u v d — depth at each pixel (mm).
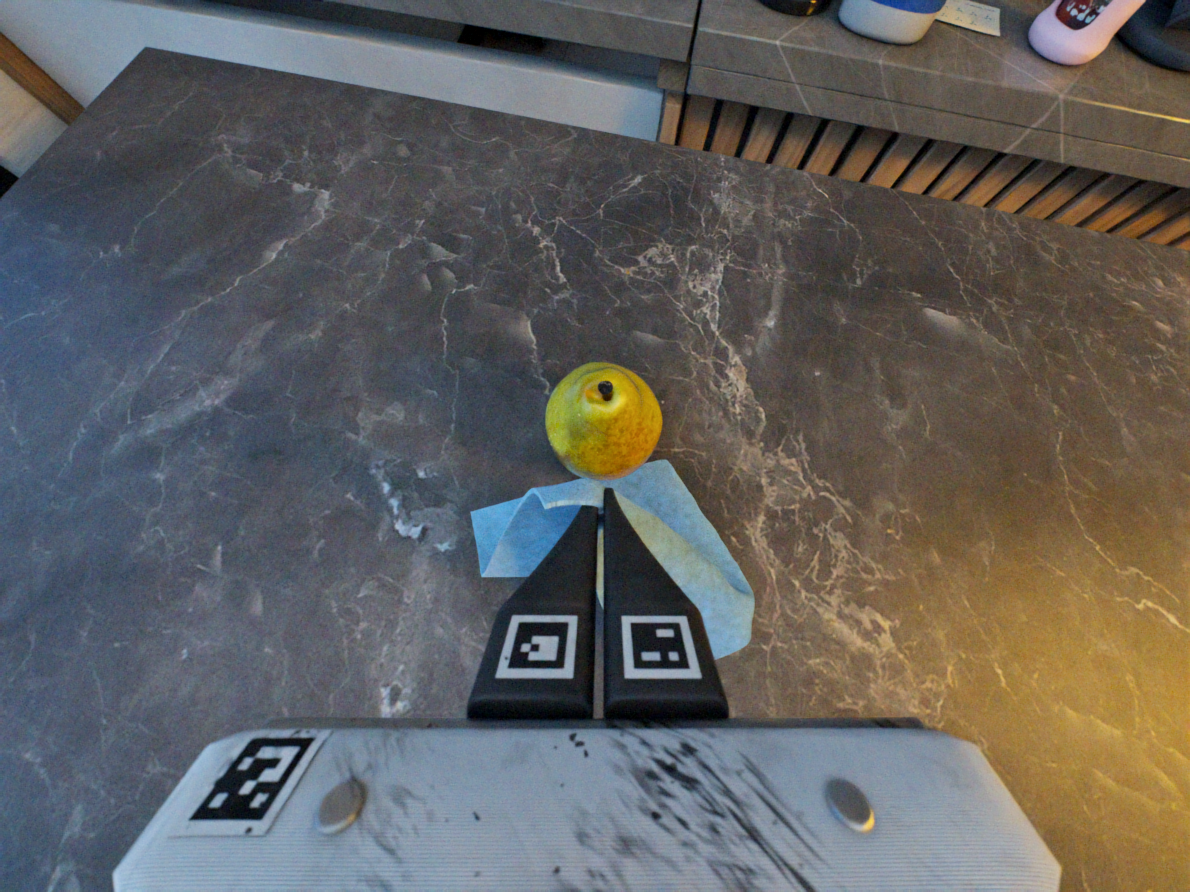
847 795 52
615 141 385
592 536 116
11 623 230
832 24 373
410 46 445
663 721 69
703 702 69
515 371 300
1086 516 287
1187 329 348
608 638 82
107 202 331
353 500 263
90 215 326
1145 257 373
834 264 350
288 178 349
